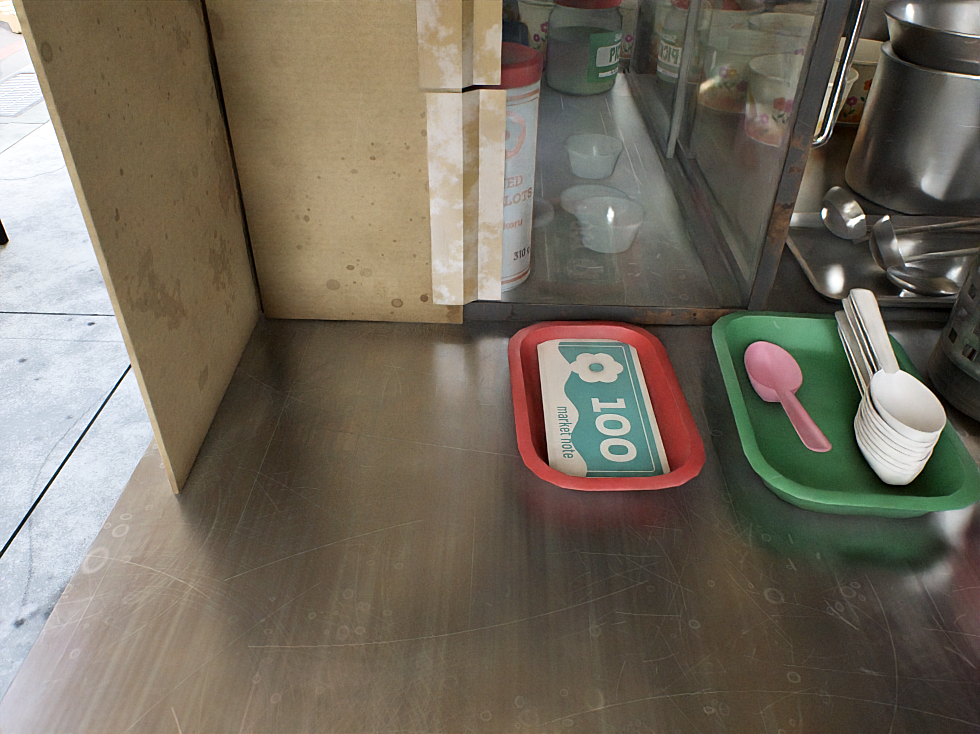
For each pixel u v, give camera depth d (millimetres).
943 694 341
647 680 344
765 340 549
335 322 575
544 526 416
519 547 404
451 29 450
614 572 392
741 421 450
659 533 413
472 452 462
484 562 395
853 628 368
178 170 421
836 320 542
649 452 454
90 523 1428
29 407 1694
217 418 483
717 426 486
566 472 439
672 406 480
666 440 469
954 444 437
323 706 331
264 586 381
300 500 428
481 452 462
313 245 539
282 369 526
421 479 443
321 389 509
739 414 455
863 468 453
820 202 768
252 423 480
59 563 1352
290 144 496
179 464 428
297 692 336
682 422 464
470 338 561
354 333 563
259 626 362
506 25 1012
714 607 376
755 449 430
